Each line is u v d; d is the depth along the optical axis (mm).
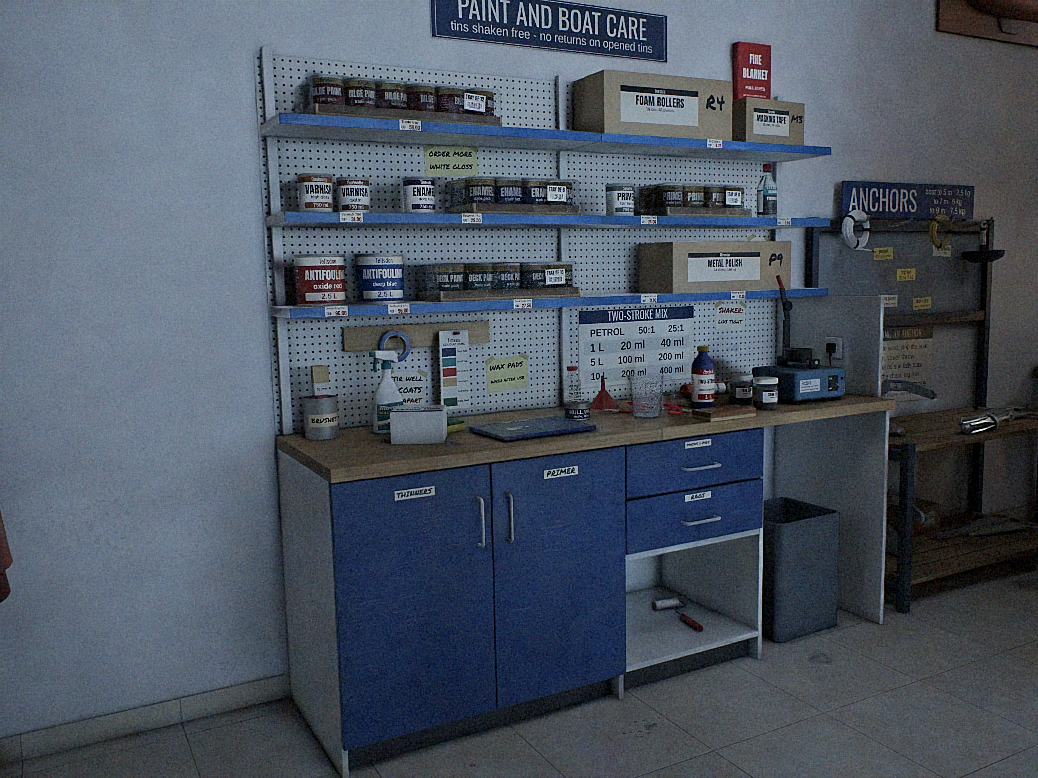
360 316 3038
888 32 4077
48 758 2688
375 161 3008
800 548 3393
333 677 2537
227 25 2752
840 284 4062
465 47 3124
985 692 2969
